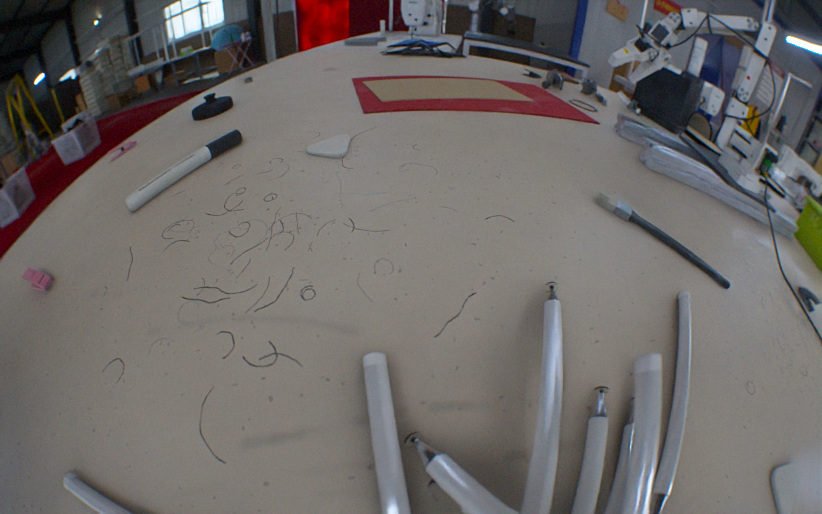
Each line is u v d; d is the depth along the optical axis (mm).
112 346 108
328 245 166
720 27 169
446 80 438
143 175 239
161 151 280
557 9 3013
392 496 76
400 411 106
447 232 177
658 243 181
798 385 76
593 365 117
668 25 240
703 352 114
